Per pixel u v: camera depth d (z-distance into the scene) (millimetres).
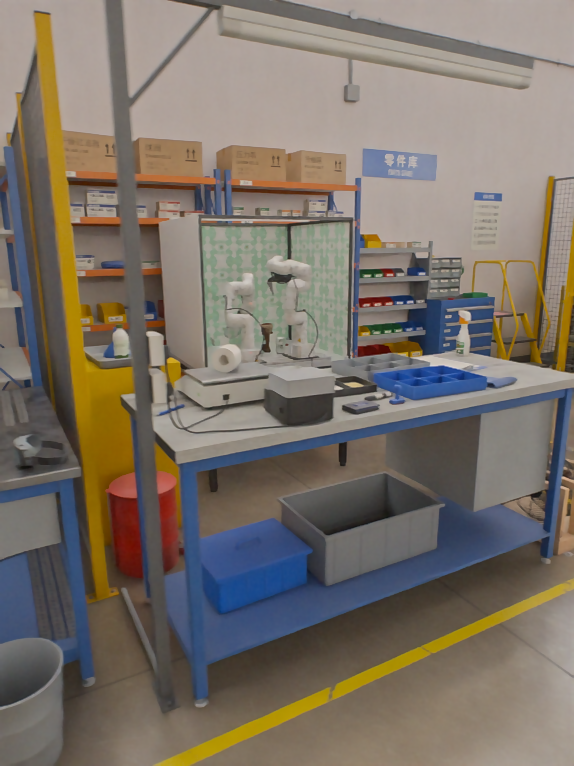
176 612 1989
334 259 3600
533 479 2451
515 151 5869
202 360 3147
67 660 1822
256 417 1816
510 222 6056
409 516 2246
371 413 1847
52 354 2985
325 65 4640
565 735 1663
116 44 1338
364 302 5124
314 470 3668
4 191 3316
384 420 1859
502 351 5572
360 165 5005
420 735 1668
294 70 4520
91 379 2542
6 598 2079
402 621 2178
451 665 1946
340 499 2556
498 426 2261
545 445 2440
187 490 1590
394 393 2097
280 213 4353
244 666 1951
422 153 5302
